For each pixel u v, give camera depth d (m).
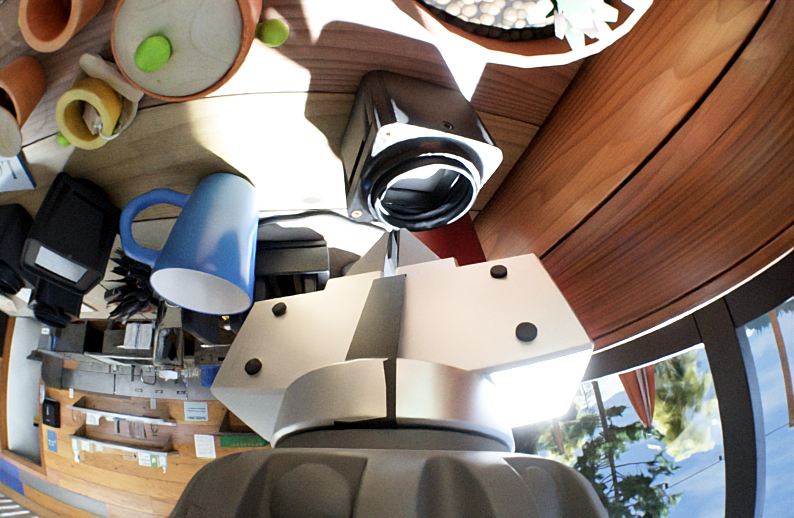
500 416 0.058
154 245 0.286
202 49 0.075
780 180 0.055
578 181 0.223
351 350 0.065
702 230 0.114
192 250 0.170
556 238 0.257
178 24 0.060
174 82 0.082
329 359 0.079
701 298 0.116
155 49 0.058
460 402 0.054
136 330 1.943
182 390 2.299
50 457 1.144
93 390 1.871
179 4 0.055
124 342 1.843
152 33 0.057
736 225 0.090
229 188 0.216
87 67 0.081
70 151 0.133
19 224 0.133
